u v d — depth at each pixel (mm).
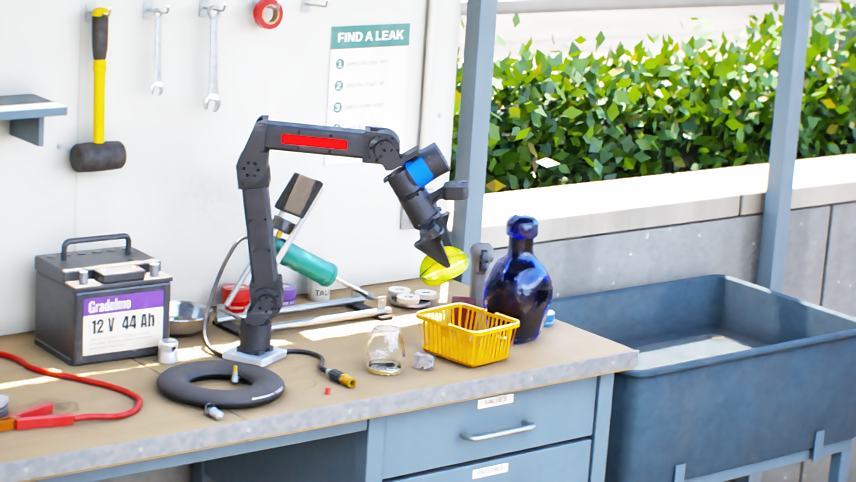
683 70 5908
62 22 3938
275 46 4261
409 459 3947
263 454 4162
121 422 3570
